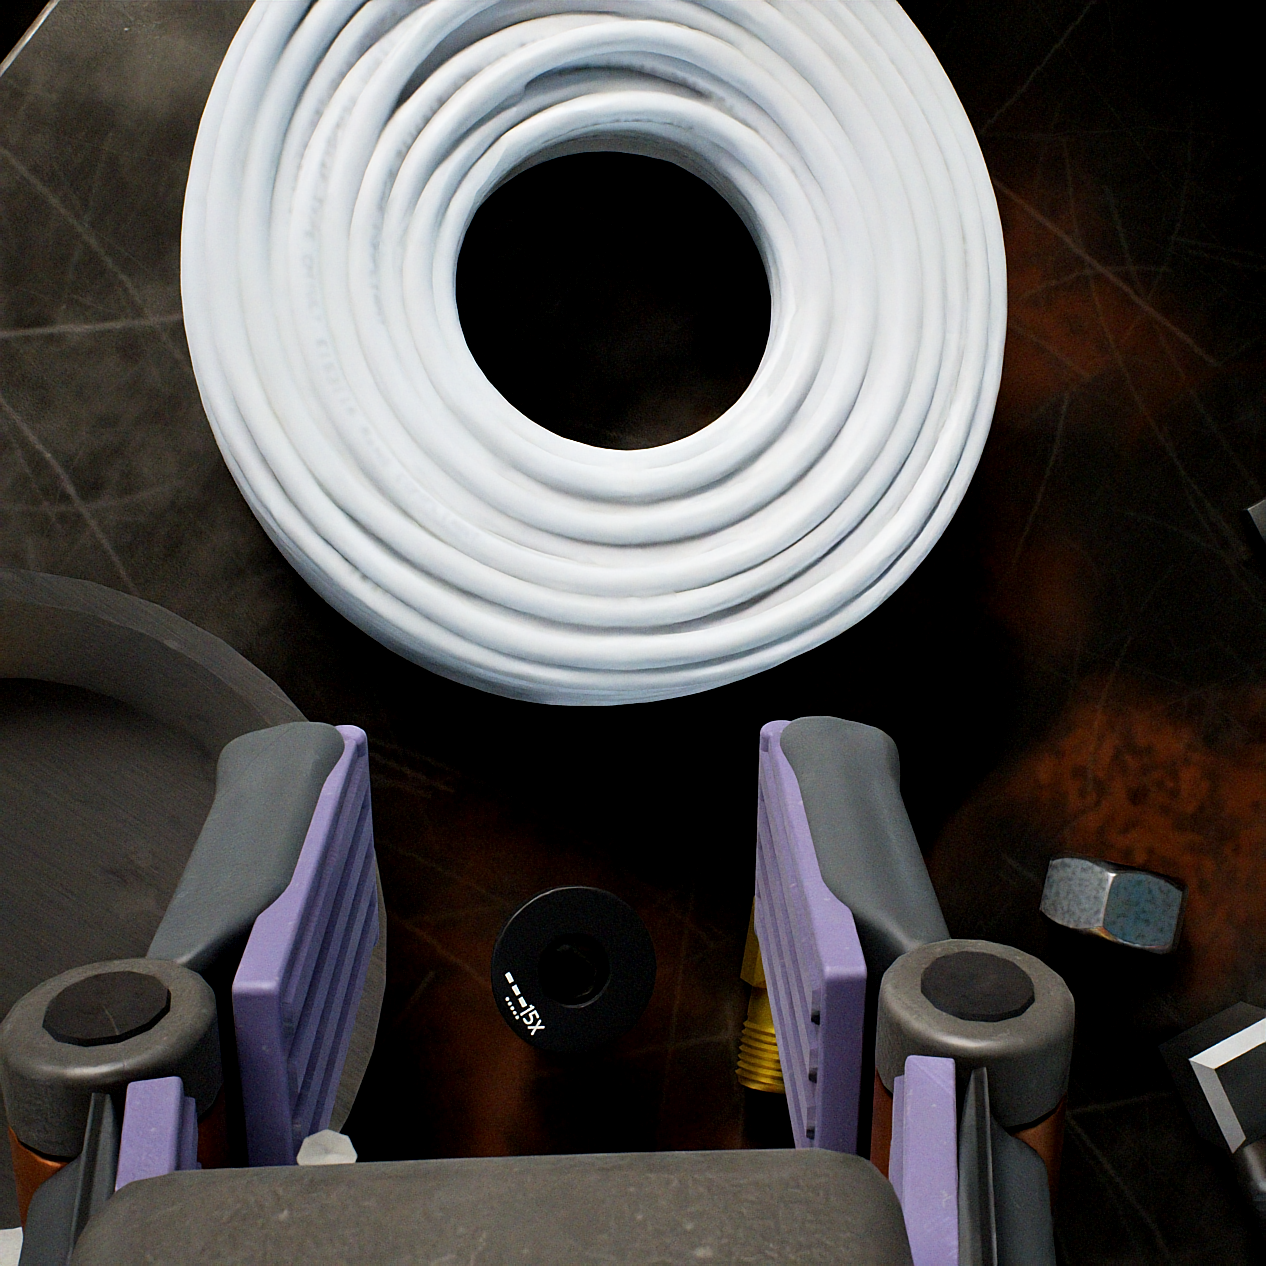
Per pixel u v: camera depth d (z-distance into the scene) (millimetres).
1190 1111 448
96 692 392
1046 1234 135
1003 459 448
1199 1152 454
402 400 363
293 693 414
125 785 393
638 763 429
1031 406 450
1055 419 451
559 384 427
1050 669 450
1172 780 455
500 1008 381
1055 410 451
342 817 172
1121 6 456
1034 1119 142
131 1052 136
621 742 428
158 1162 127
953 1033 139
